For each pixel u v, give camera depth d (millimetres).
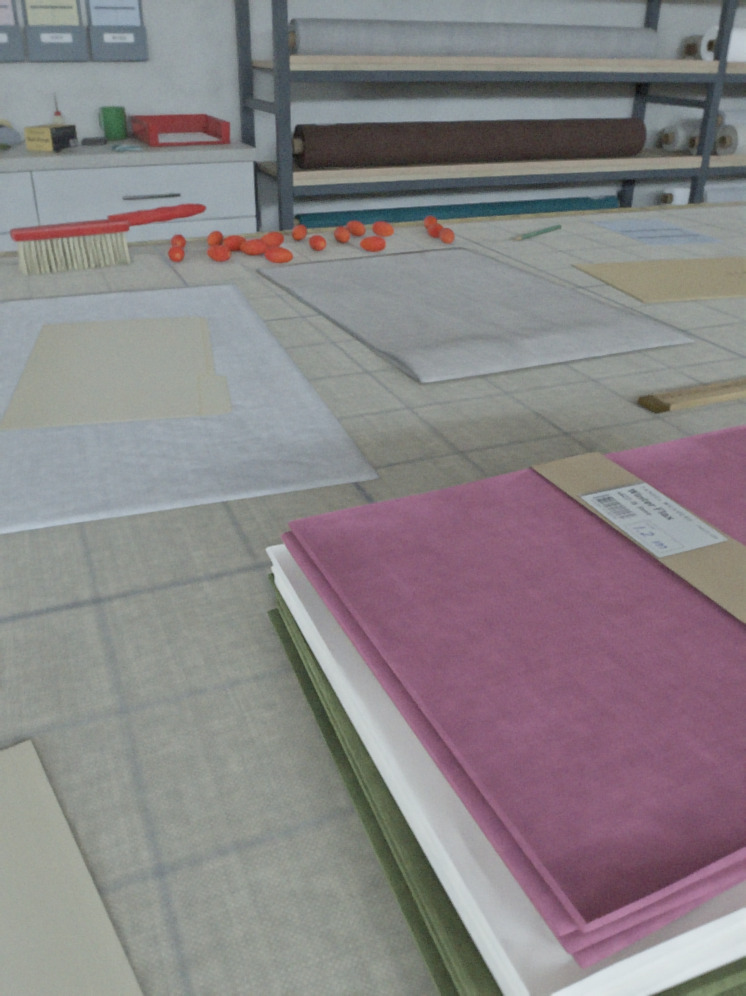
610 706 325
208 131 2845
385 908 324
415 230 1467
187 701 425
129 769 384
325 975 300
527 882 260
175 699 426
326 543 428
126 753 393
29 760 386
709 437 550
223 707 421
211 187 2529
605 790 288
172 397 774
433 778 314
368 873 338
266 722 412
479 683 336
